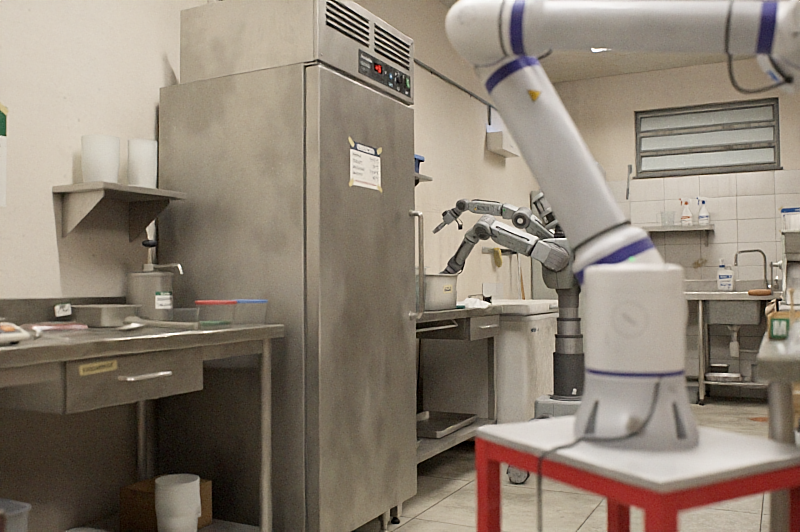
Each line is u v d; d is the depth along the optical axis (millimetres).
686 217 6484
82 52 2464
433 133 4952
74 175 2430
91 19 2498
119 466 2571
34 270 2292
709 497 1014
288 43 2451
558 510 3250
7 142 2217
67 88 2410
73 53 2432
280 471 2429
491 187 5914
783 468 1094
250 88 2518
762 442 1193
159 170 2698
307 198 2406
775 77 1331
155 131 2752
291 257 2427
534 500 3406
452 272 3948
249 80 2521
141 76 2695
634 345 1169
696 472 1010
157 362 1926
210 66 2600
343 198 2517
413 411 2956
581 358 3754
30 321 2247
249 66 2522
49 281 2339
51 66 2357
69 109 2416
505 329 4262
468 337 3754
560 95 7163
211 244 2580
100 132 2527
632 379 1168
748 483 1053
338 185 2490
